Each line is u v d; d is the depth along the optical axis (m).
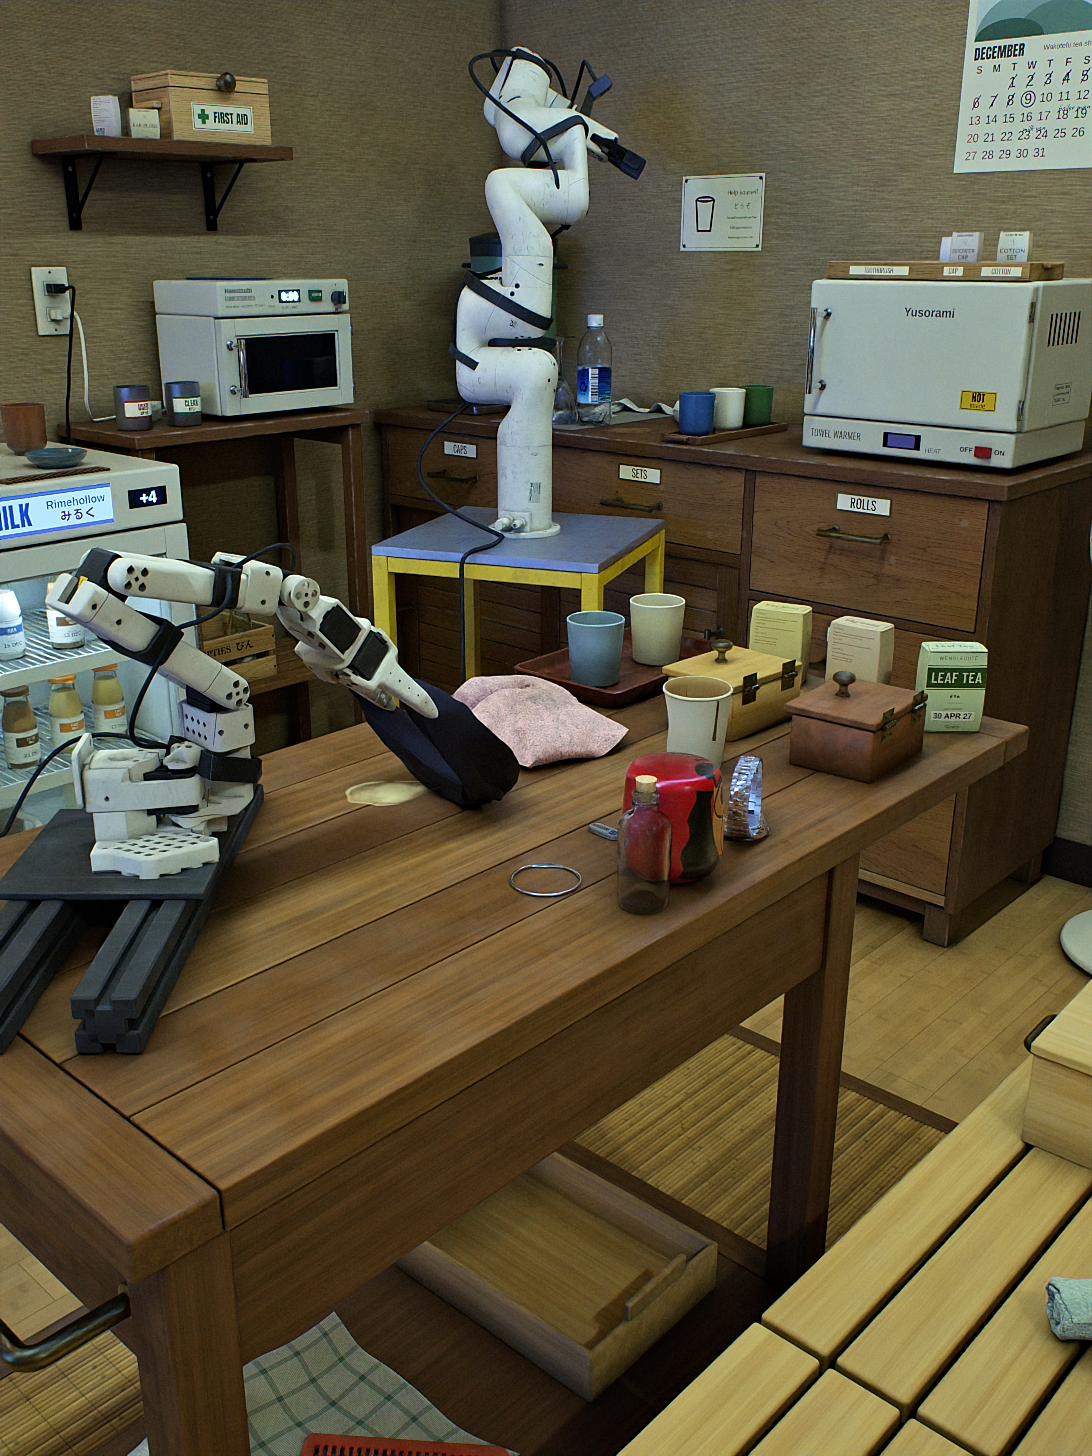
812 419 2.391
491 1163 0.919
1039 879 2.682
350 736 1.350
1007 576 2.213
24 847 1.102
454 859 1.077
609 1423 1.202
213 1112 0.762
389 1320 1.319
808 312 2.766
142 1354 0.765
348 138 2.893
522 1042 0.862
